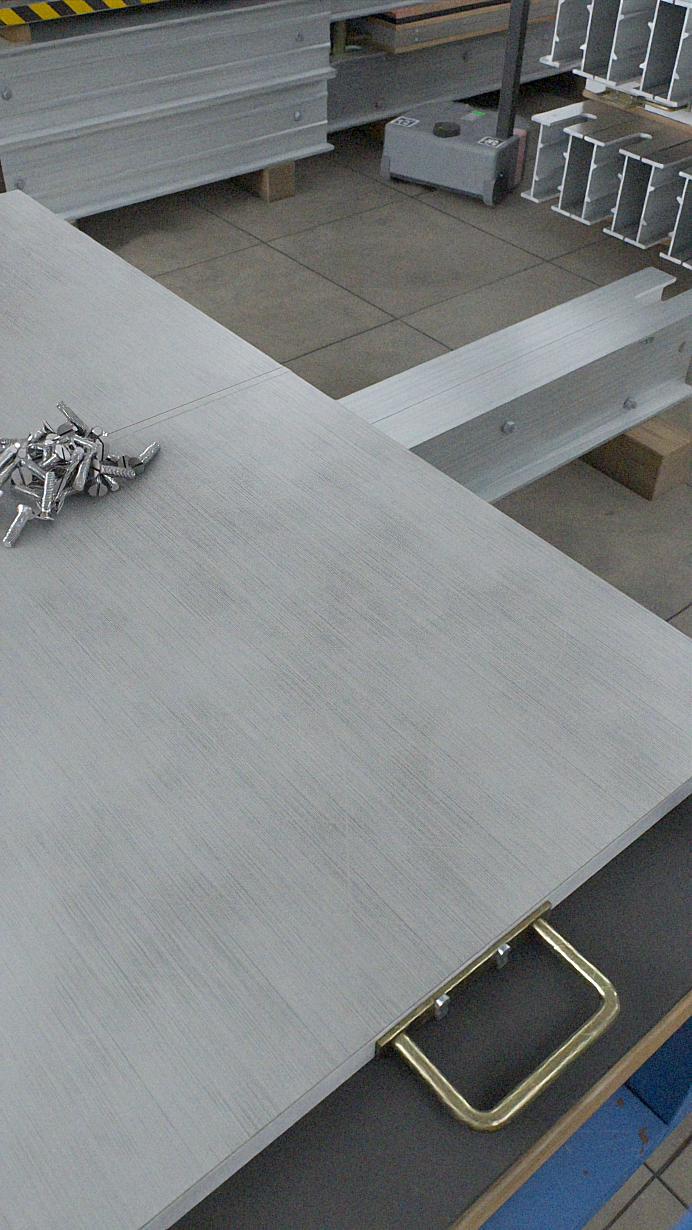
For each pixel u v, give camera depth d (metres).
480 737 0.648
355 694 0.671
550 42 3.380
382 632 0.714
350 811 0.604
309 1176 0.481
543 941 0.559
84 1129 0.472
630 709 0.669
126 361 0.968
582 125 2.474
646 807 0.613
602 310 1.787
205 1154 0.466
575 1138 0.852
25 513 0.782
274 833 0.592
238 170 2.711
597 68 2.377
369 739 0.644
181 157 2.613
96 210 2.505
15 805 0.601
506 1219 0.807
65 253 1.131
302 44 2.666
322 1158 0.487
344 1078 0.510
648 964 0.564
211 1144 0.469
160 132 2.537
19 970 0.527
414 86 3.115
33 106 2.304
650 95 2.251
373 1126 0.498
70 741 0.636
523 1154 0.495
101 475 0.825
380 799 0.611
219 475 0.841
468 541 0.789
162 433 0.883
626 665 0.698
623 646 0.711
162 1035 0.505
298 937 0.545
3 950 0.535
